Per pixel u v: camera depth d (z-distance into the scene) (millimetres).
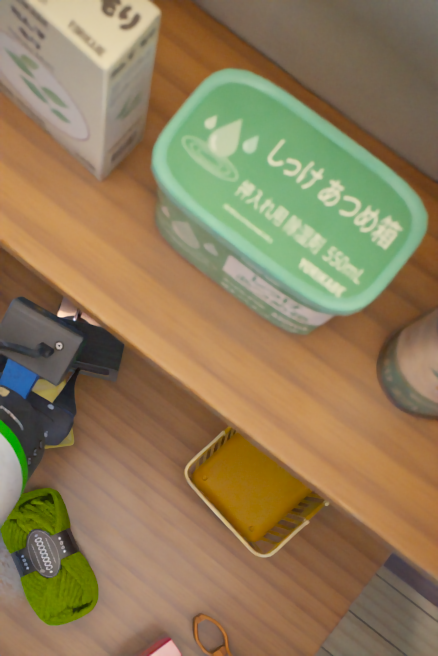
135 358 1176
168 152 528
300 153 528
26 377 772
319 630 1135
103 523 1150
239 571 1143
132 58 502
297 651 1131
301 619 1136
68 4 488
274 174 526
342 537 1148
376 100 605
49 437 849
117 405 1168
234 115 531
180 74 642
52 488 1155
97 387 1171
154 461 1160
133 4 488
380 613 1874
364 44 568
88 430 1164
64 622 1098
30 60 552
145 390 1171
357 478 608
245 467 1156
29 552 1088
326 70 614
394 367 586
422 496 606
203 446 1162
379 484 607
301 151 528
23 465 743
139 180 633
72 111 566
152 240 628
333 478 608
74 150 621
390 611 1875
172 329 620
